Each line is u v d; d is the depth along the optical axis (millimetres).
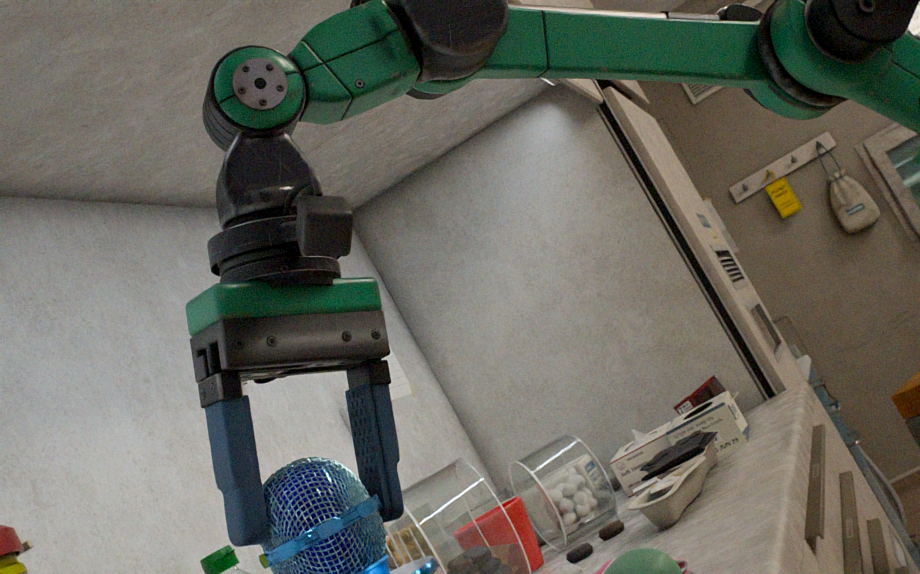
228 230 509
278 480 499
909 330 5742
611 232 2316
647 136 2473
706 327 2273
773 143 5881
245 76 523
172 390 1542
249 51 529
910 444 5763
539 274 2360
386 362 536
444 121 2167
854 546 1664
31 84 1208
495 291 2387
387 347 531
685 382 2289
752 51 632
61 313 1418
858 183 5737
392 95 570
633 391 2318
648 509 1413
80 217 1565
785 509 1168
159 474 1421
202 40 1319
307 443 1792
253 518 486
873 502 2663
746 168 5923
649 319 2303
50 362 1350
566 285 2346
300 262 508
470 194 2393
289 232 493
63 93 1264
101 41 1199
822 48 603
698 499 1502
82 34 1165
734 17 666
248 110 521
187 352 1624
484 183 2384
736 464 1626
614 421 2331
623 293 2315
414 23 549
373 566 494
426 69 562
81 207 1580
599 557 1476
